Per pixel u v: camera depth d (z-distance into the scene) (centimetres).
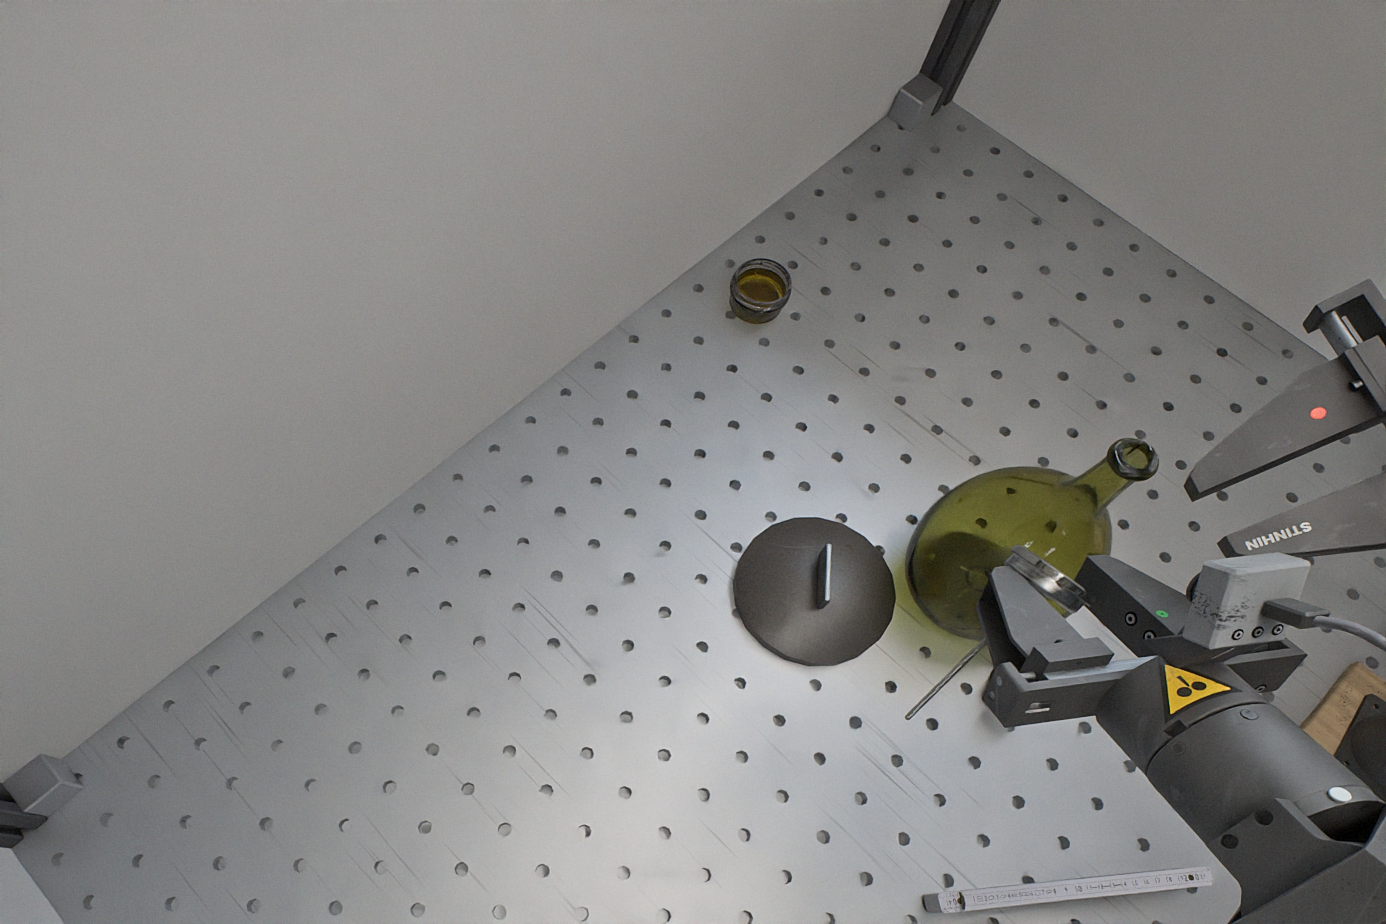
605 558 79.3
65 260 40.8
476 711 75.8
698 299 88.7
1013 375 85.9
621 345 86.8
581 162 63.5
